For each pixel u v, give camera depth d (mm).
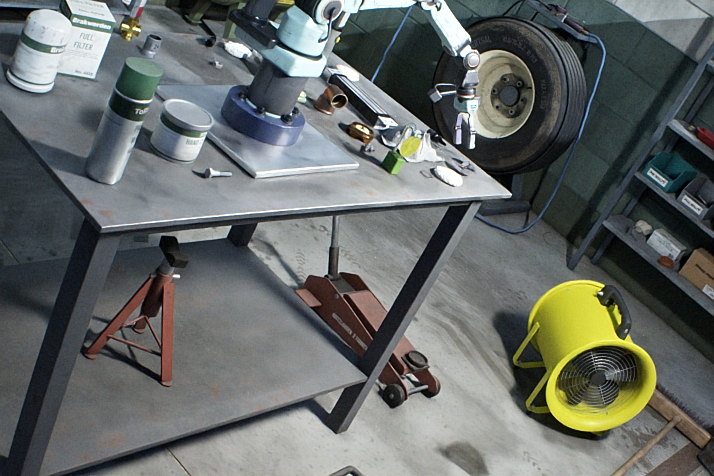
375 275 3623
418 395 3124
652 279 4762
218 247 2791
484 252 4306
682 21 4433
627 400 3368
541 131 4450
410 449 2872
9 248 2636
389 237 3943
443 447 2962
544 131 4445
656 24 4507
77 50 1709
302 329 2674
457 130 2343
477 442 3079
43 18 1548
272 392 2384
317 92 2318
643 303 4809
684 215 4612
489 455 3055
